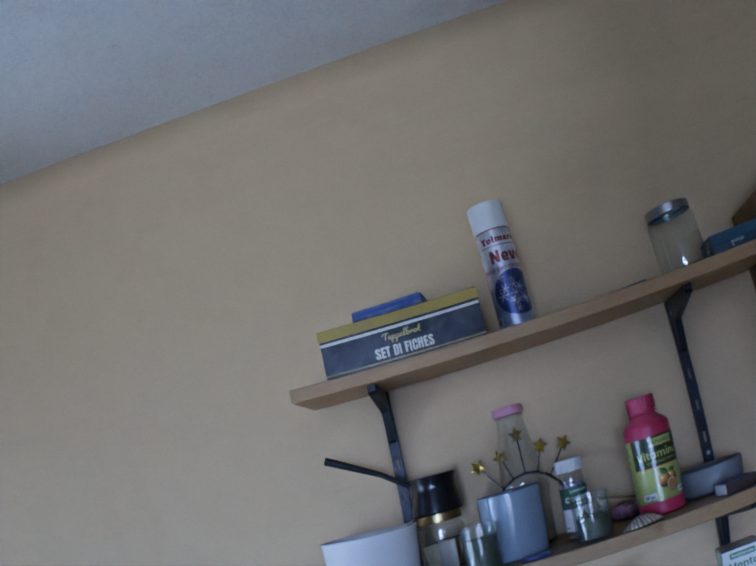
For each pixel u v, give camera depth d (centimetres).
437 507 108.2
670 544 96.4
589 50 122.8
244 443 133.7
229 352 139.5
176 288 147.5
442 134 132.1
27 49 128.9
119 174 159.5
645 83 116.7
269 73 146.4
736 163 105.8
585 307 99.2
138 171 157.7
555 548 91.4
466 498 114.3
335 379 113.5
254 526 128.7
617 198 115.0
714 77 110.6
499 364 117.8
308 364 132.6
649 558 97.4
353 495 122.8
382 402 116.8
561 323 100.3
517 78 128.1
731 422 96.7
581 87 122.2
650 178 112.9
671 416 102.0
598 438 106.9
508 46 130.2
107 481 142.9
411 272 128.6
